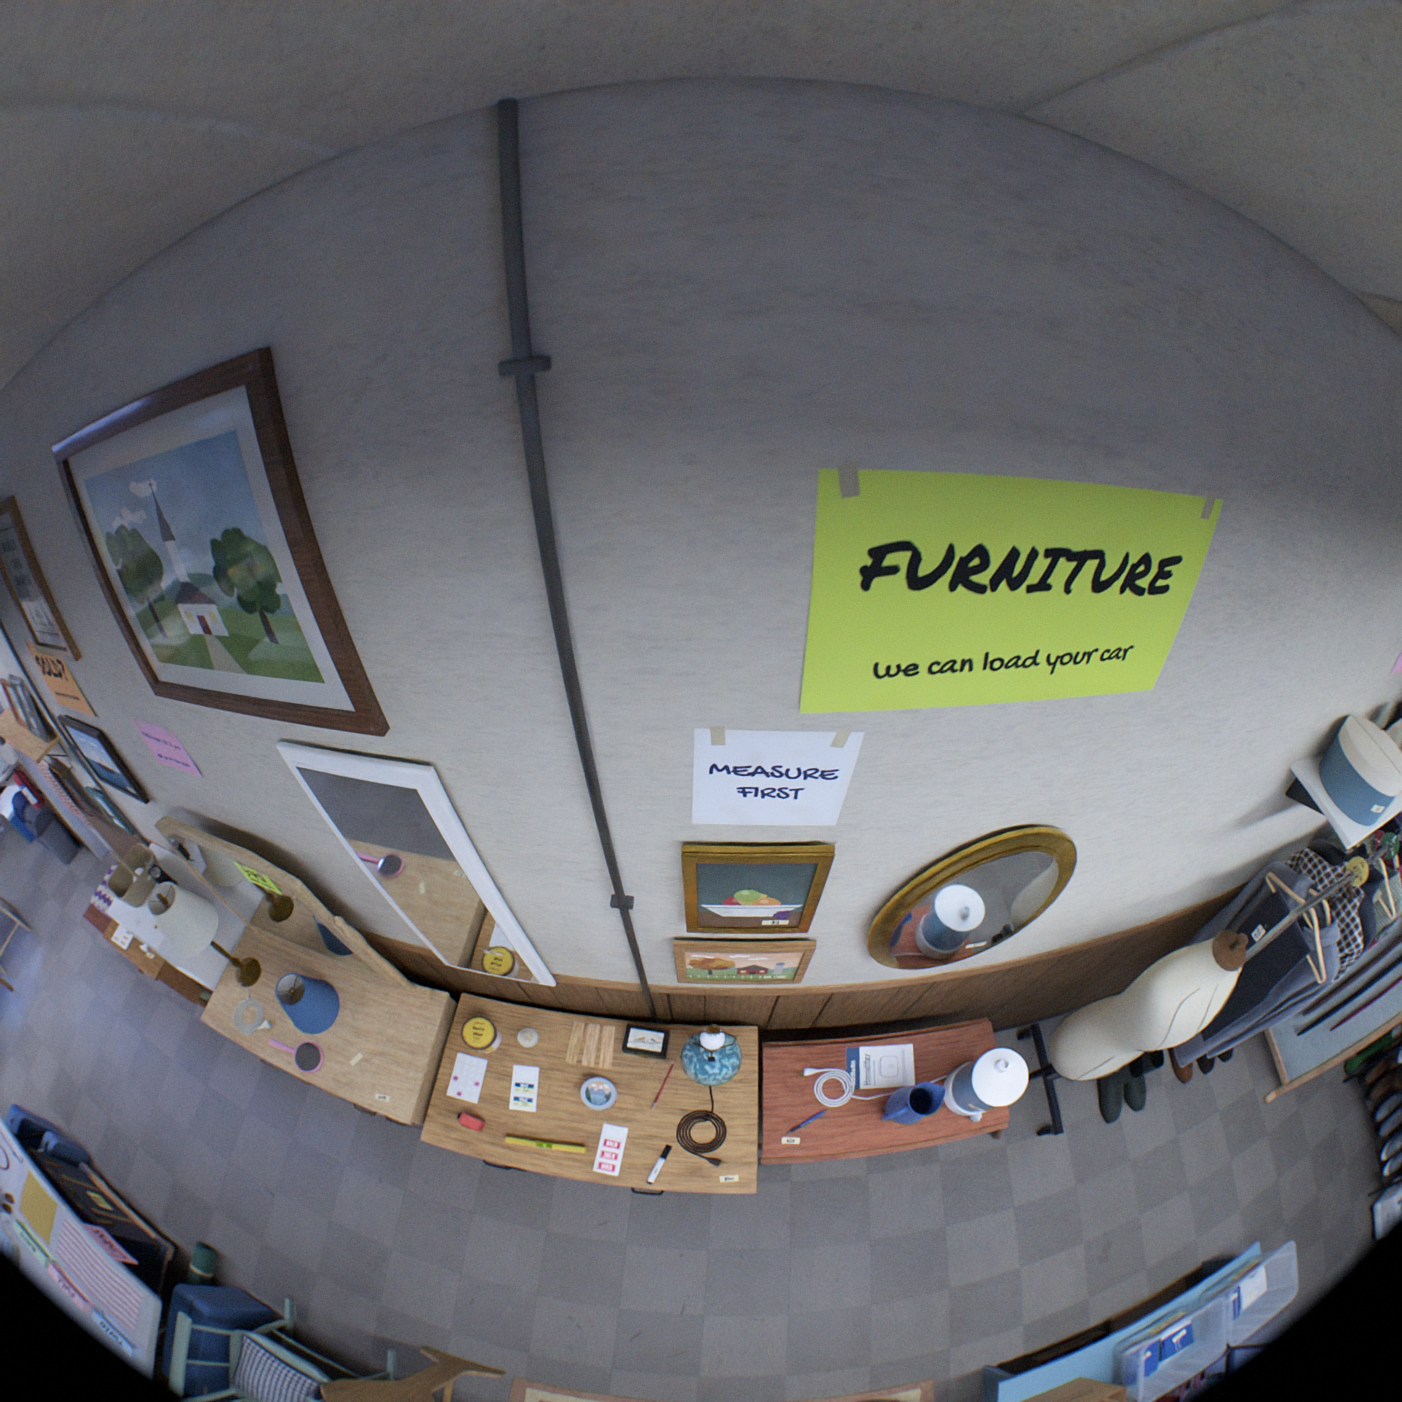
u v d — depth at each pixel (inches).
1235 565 18.70
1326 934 20.29
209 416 17.95
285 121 8.46
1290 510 16.52
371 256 15.09
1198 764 26.60
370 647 24.68
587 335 16.79
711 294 15.87
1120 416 16.22
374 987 49.10
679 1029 50.48
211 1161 31.11
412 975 55.49
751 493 19.48
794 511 19.72
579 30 8.16
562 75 10.65
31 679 34.58
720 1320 26.57
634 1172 34.74
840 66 10.09
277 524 20.85
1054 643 21.85
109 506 20.62
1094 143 10.81
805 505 19.57
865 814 28.83
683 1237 39.83
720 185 13.87
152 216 9.73
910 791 27.65
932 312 15.44
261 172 11.15
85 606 25.98
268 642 24.81
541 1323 24.39
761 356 16.86
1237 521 17.50
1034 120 10.62
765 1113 41.06
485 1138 36.61
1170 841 31.90
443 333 16.77
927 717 24.67
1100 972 50.36
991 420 17.16
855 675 23.33
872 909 35.26
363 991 48.27
